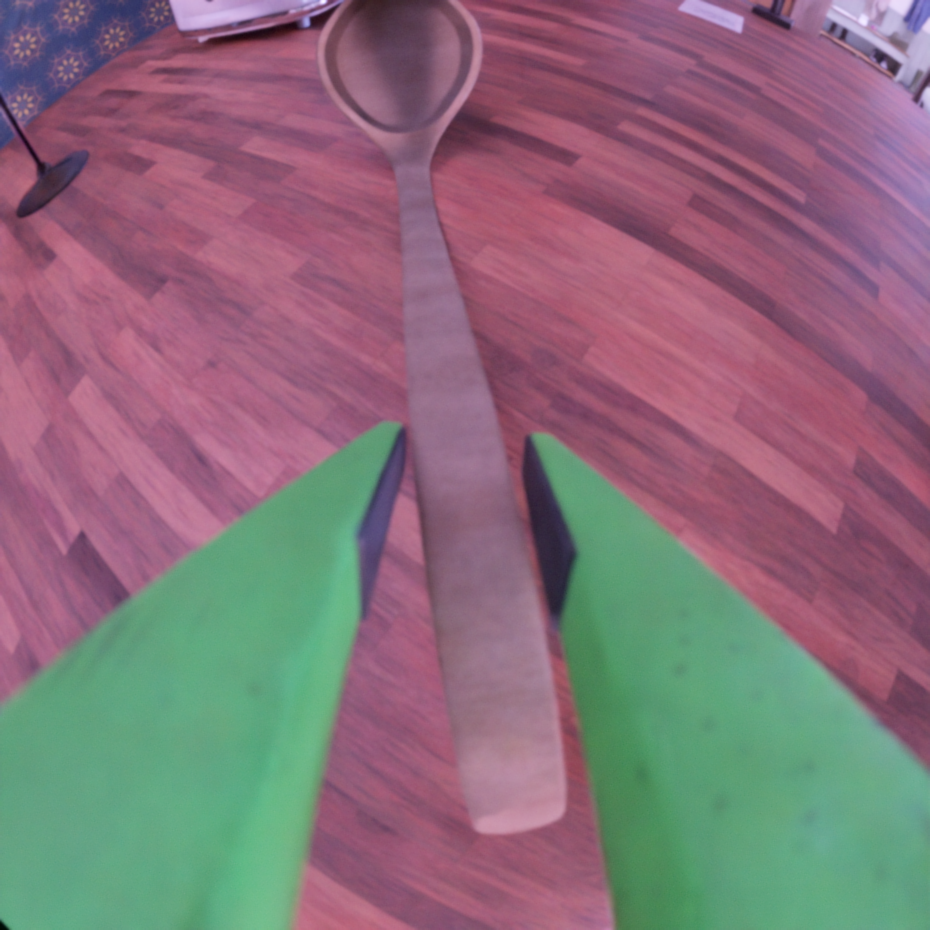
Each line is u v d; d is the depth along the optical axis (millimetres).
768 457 149
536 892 99
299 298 170
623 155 207
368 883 100
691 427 152
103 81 305
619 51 266
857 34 2814
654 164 205
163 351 162
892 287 185
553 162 202
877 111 296
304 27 293
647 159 207
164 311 170
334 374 158
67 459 146
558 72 244
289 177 199
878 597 129
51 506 139
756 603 131
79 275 182
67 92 317
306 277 174
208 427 151
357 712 120
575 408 154
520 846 106
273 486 144
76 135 253
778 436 151
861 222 204
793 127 242
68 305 175
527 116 218
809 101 269
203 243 184
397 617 130
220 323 167
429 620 130
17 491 140
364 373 158
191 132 226
